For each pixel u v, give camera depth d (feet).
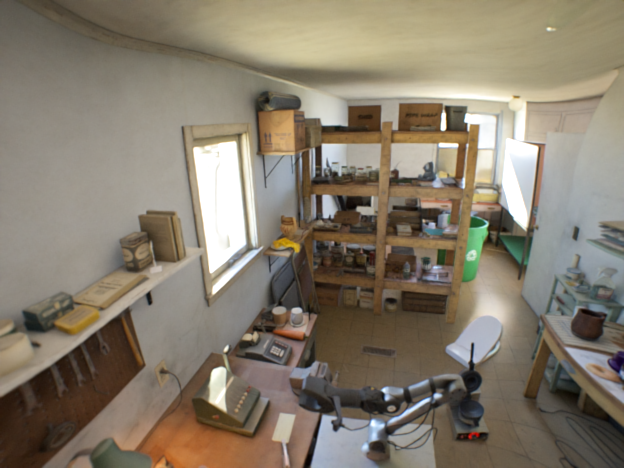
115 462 2.627
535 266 11.631
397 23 3.610
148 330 4.379
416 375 9.058
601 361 5.776
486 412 7.487
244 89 6.706
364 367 9.465
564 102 14.927
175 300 4.953
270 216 8.576
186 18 3.066
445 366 9.316
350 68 7.430
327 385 3.737
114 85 3.452
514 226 17.627
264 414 4.703
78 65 2.976
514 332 10.498
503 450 6.544
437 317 11.711
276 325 7.457
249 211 7.478
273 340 6.706
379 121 10.689
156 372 4.515
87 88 3.092
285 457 3.920
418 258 16.652
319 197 13.003
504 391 8.066
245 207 7.471
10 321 2.390
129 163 3.882
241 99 6.613
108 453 2.596
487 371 8.909
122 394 3.821
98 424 3.449
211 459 3.909
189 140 4.959
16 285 2.597
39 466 2.969
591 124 8.026
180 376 5.128
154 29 3.285
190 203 5.180
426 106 9.965
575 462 6.593
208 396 4.359
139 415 4.111
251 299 7.721
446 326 11.174
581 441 6.954
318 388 3.616
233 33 3.942
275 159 8.685
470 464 6.275
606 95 7.832
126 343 3.856
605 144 7.526
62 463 3.197
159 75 4.206
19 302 2.627
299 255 10.584
